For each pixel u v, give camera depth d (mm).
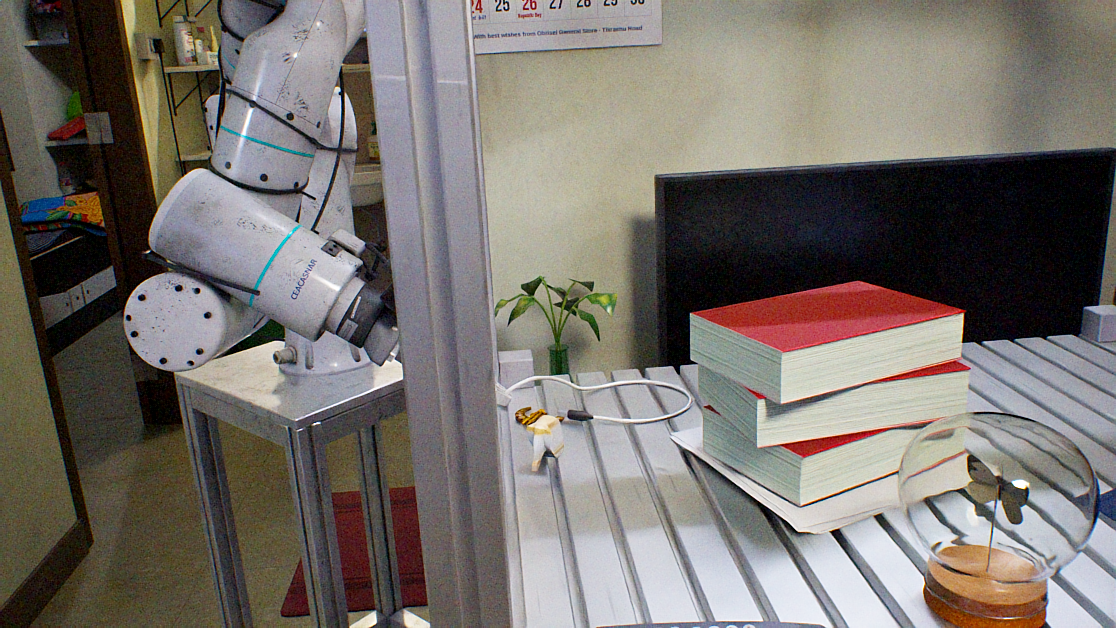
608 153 1522
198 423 1435
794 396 718
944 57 1515
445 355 404
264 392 1322
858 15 1486
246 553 2342
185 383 1413
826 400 747
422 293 386
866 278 1425
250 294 883
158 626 2053
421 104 373
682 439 881
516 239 1552
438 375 403
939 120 1545
